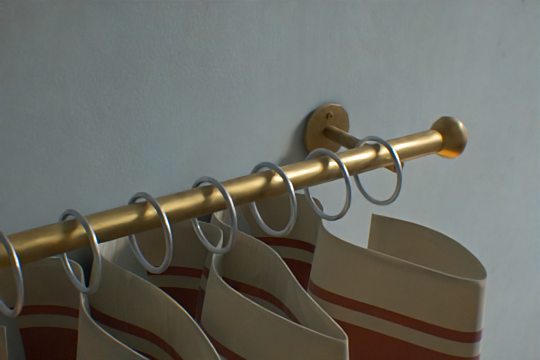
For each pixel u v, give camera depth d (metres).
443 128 0.658
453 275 0.642
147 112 0.608
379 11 0.695
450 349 0.605
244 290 0.627
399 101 0.741
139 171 0.621
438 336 0.605
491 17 0.769
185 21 0.601
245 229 0.693
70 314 0.605
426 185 0.795
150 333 0.568
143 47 0.590
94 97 0.582
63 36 0.556
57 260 0.586
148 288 0.557
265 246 0.604
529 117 0.845
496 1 0.765
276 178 0.580
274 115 0.671
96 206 0.611
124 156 0.610
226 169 0.663
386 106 0.734
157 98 0.609
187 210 0.546
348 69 0.697
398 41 0.717
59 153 0.582
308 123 0.688
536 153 0.870
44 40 0.550
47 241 0.499
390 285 0.611
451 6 0.737
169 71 0.607
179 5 0.594
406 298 0.609
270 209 0.691
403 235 0.653
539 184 0.891
